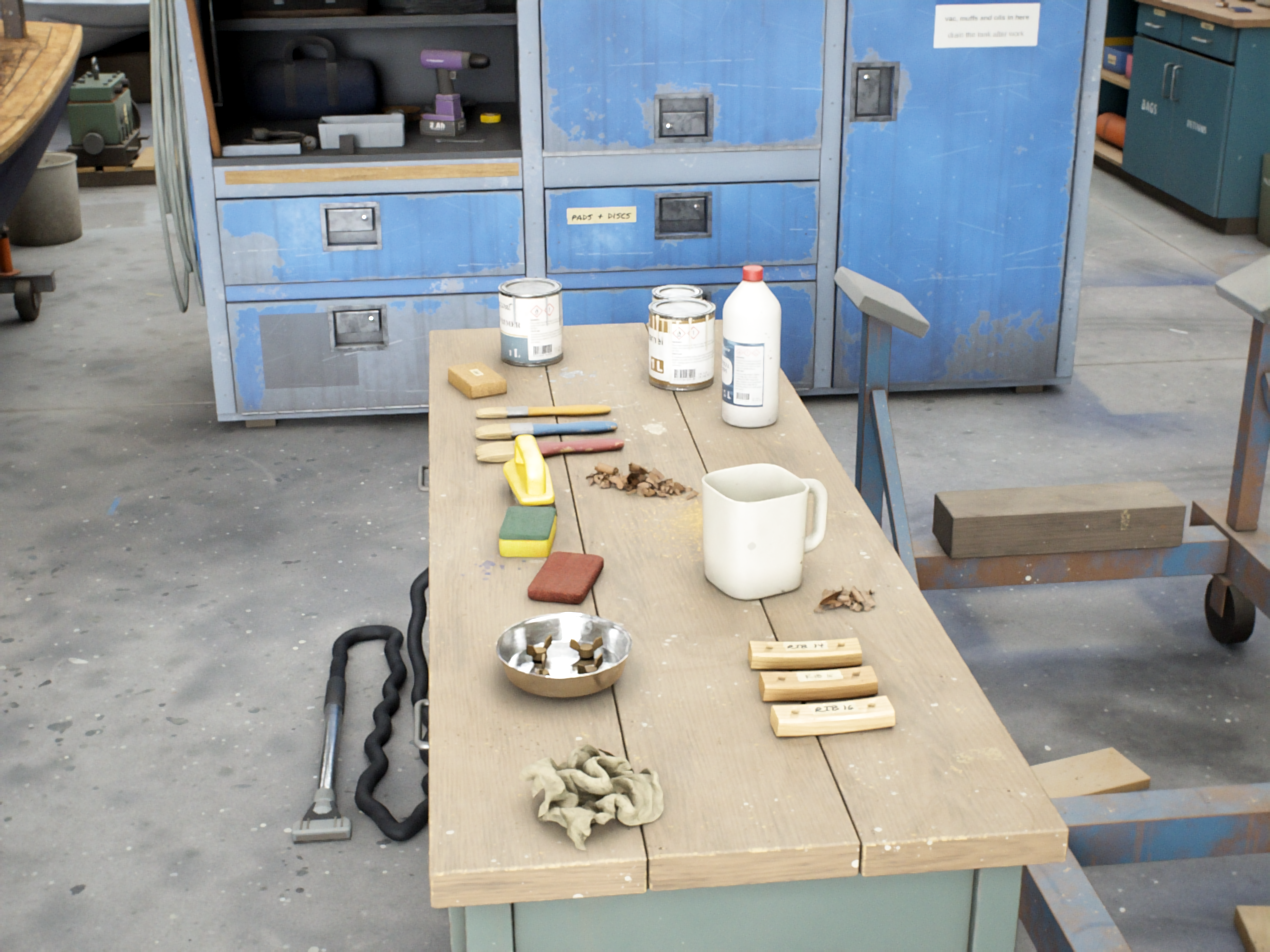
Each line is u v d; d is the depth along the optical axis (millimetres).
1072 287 5070
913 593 2043
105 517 4368
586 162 4769
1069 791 3083
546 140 4718
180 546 4192
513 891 1529
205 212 4700
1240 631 3597
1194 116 7175
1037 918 2409
